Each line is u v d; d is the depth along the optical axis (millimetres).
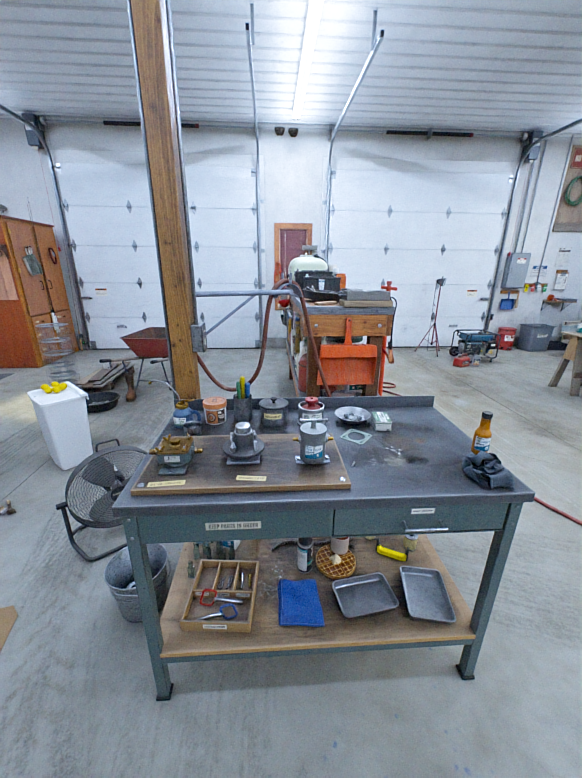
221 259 5905
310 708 1181
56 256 5557
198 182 5489
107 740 1097
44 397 2451
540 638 1411
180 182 1292
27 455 2751
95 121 5183
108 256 5779
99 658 1327
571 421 3447
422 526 1011
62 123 5166
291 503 928
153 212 1291
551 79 4047
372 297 2144
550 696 1219
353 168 5600
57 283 5574
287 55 3629
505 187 5794
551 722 1149
